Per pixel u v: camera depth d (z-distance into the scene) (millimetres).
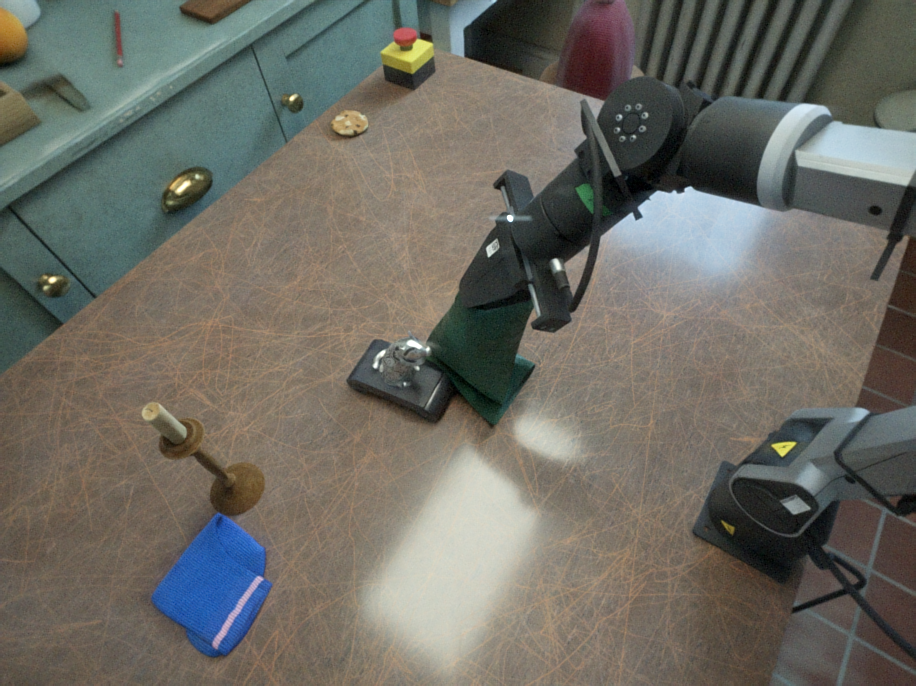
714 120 335
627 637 526
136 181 850
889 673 1130
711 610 535
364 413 668
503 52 2246
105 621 557
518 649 525
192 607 553
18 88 819
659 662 514
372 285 777
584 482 609
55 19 927
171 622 553
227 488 609
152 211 894
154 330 753
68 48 875
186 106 865
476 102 997
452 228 829
